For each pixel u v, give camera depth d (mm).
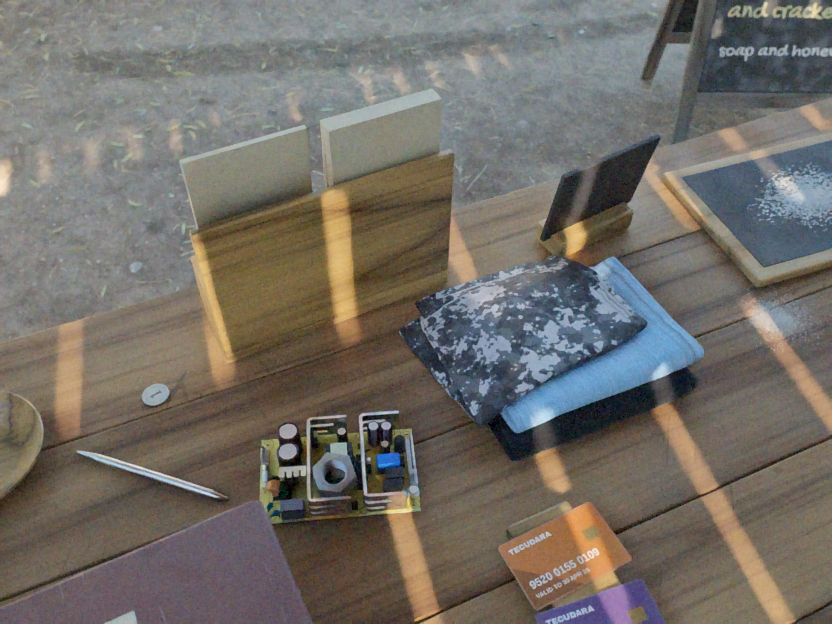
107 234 2171
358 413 684
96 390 698
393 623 565
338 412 684
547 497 631
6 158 2387
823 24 2174
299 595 487
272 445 658
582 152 2423
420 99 631
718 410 688
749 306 768
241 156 597
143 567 497
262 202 641
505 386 661
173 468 647
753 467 650
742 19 2167
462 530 612
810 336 744
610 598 564
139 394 695
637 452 659
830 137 930
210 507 624
